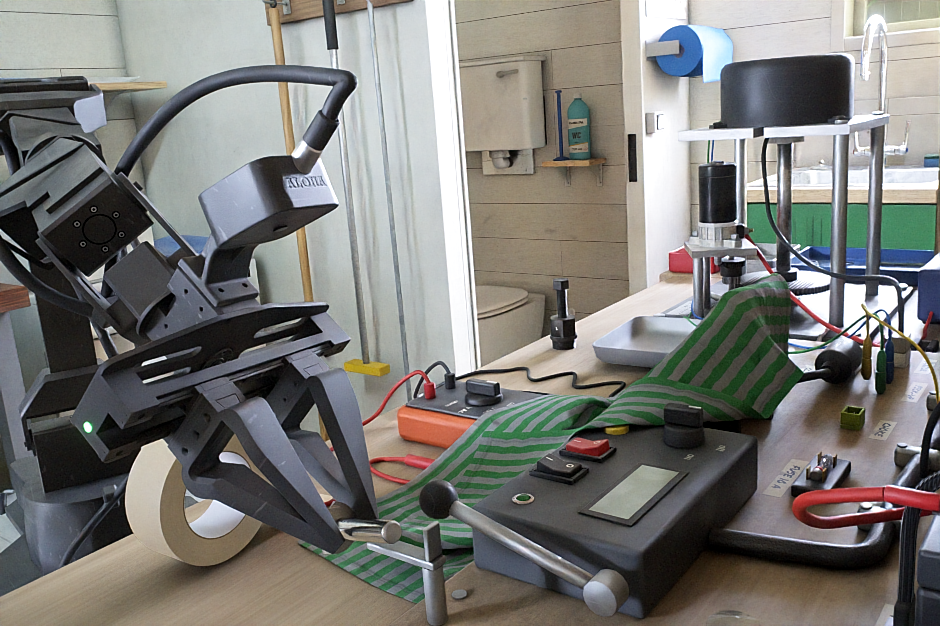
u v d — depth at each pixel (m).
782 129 0.910
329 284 2.206
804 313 0.993
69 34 2.373
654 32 2.700
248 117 2.244
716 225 0.984
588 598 0.389
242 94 2.237
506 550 0.444
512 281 3.589
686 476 0.469
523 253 3.523
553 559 0.400
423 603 0.432
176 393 0.376
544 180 3.382
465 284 2.017
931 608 0.290
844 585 0.420
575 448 0.506
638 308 1.116
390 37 1.902
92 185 0.439
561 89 3.245
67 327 0.776
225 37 2.225
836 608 0.402
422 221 1.969
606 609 0.384
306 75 0.371
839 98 0.928
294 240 2.247
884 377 0.663
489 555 0.452
